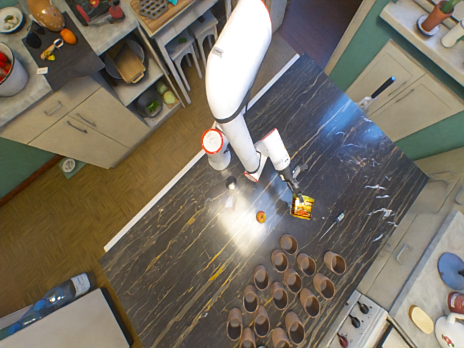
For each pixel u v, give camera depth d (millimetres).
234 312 712
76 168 1641
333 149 922
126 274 778
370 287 858
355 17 1183
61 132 1073
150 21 1078
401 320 673
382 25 1095
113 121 1282
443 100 1064
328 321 751
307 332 741
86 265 1468
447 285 702
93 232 1524
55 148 1108
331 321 752
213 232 822
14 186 1535
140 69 1193
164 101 1669
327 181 884
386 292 774
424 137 1280
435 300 690
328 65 1546
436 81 1045
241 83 322
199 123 1765
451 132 1140
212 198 857
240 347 657
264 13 330
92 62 927
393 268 827
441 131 1178
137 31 1135
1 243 1497
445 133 1167
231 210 845
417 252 789
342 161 908
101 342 1138
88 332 1113
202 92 1842
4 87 795
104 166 1494
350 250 815
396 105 1282
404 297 694
